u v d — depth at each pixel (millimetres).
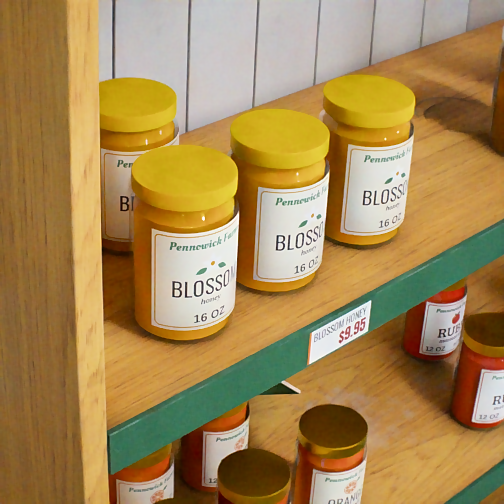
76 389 800
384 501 1282
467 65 1402
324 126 960
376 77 1044
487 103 1316
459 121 1274
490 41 1470
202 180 878
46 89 703
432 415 1405
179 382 892
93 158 721
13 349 850
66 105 693
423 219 1101
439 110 1294
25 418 875
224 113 1255
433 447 1357
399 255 1048
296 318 965
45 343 810
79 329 773
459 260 1066
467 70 1389
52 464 868
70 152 707
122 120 962
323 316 964
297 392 1378
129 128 966
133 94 996
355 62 1367
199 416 897
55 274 768
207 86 1221
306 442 1186
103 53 1109
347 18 1326
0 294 836
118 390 881
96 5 673
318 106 1288
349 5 1319
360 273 1022
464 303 1461
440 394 1438
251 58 1248
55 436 848
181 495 1280
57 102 699
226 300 925
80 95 693
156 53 1154
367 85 1029
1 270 823
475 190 1150
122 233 1014
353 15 1331
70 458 843
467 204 1127
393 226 1049
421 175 1170
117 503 1184
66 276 758
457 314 1456
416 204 1123
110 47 1111
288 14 1258
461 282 1434
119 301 975
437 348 1472
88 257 752
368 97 1009
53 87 697
